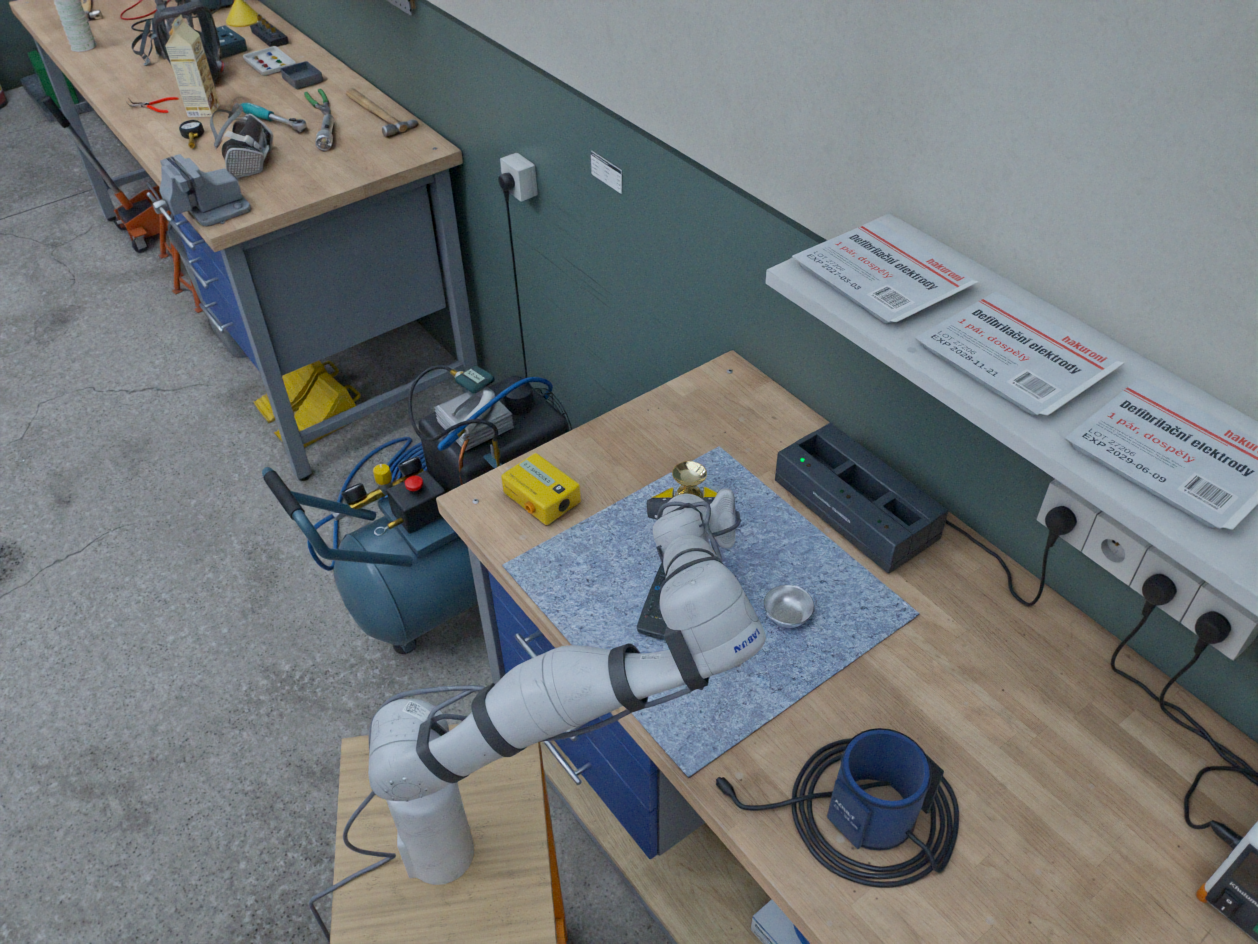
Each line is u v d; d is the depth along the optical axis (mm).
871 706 1579
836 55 1614
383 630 2484
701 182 2037
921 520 1745
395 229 2945
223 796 2450
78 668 2714
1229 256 1245
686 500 1600
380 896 1452
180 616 2832
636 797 1845
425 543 2444
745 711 1573
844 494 1791
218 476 3216
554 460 1970
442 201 2930
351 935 1413
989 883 1381
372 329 3089
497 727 1203
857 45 1571
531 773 1584
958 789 1479
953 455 1791
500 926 1420
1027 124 1393
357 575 2452
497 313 3137
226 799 2445
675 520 1445
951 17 1416
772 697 1589
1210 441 1260
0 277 4021
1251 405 1304
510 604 1958
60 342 3716
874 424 1928
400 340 3688
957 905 1361
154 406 3457
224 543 3019
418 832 1356
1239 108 1161
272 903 2267
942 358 1398
